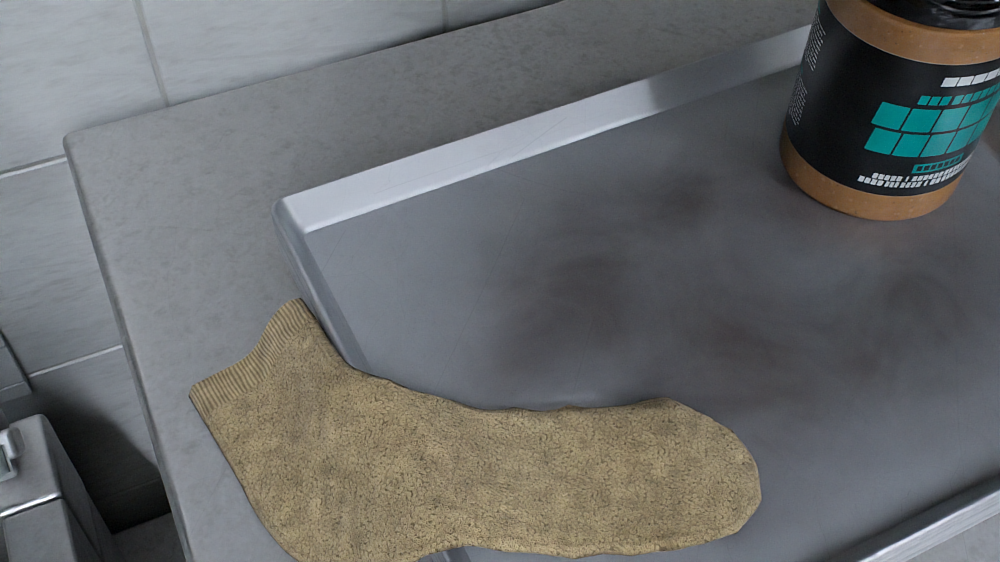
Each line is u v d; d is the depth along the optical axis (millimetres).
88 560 742
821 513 476
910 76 514
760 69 666
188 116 668
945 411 512
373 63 704
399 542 443
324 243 573
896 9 495
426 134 661
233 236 605
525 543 448
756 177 610
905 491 484
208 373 546
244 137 657
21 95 683
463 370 522
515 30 728
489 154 608
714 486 472
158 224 610
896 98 526
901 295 556
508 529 448
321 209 578
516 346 532
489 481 461
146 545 1031
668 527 460
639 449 482
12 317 810
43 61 673
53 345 848
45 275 794
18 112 690
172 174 636
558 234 580
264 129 662
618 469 478
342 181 577
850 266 568
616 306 549
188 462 513
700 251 574
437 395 512
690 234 581
